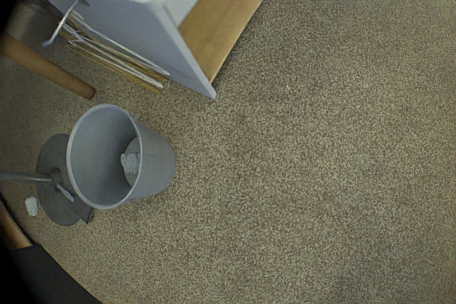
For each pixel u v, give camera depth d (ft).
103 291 2.275
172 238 2.413
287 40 2.735
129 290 2.297
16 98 2.644
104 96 2.635
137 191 1.762
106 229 2.405
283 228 2.445
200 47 2.390
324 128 2.593
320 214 2.467
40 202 2.377
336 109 2.623
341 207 2.477
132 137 2.506
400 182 2.514
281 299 2.327
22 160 2.497
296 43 2.730
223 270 2.372
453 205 2.470
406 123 2.609
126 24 1.441
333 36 2.750
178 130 2.580
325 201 2.486
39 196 2.385
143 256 2.372
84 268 2.311
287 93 2.643
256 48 2.717
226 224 2.445
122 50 2.305
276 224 2.450
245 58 2.699
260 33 2.746
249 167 2.531
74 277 2.279
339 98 2.640
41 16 2.883
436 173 2.528
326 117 2.609
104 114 1.853
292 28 2.759
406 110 2.630
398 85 2.673
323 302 2.320
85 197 1.628
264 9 2.797
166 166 2.234
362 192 2.499
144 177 1.771
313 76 2.673
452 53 2.761
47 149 2.474
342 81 2.669
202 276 2.356
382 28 2.782
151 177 1.914
